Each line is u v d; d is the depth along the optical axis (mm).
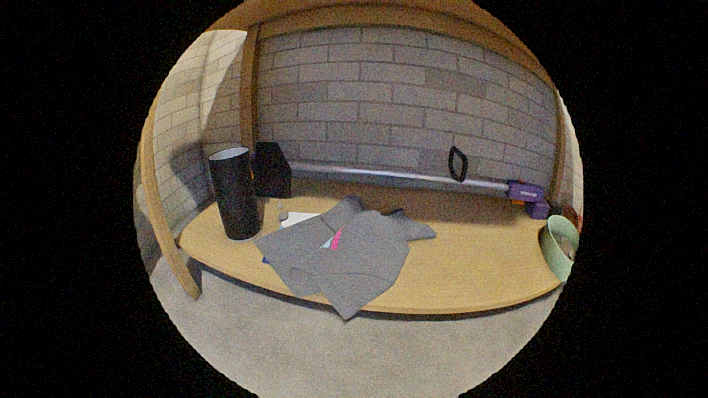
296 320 447
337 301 330
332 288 344
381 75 651
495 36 403
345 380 301
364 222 490
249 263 389
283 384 260
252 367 282
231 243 438
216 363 224
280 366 312
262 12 396
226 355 282
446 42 548
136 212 365
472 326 410
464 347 353
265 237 469
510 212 606
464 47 540
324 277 358
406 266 410
